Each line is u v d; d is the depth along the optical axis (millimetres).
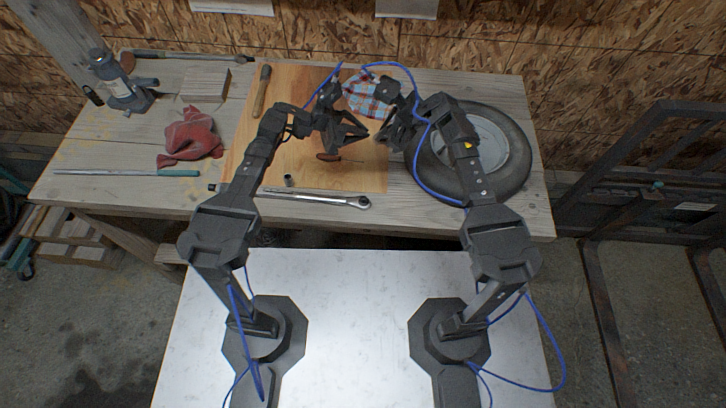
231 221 539
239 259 517
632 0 1062
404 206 1004
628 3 1070
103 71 1034
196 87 1156
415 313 902
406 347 869
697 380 1620
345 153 1089
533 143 1134
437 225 978
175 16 1207
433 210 1001
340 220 976
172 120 1136
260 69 1263
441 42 1224
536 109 1459
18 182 1774
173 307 1710
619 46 1193
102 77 1048
